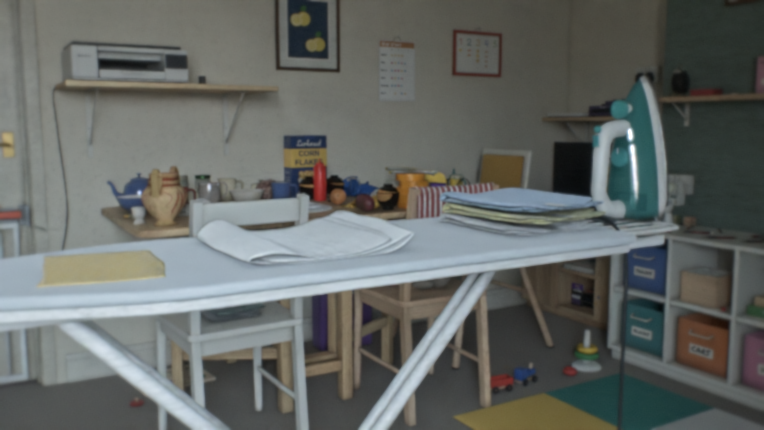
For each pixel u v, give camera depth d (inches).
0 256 109.80
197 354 83.92
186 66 108.76
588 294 154.98
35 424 100.83
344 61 137.48
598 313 145.69
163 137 121.35
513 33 158.24
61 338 116.32
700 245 119.90
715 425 99.85
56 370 116.01
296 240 41.76
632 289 124.69
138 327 122.55
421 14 145.35
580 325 150.28
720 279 111.30
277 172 132.75
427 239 43.98
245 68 127.49
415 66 145.93
